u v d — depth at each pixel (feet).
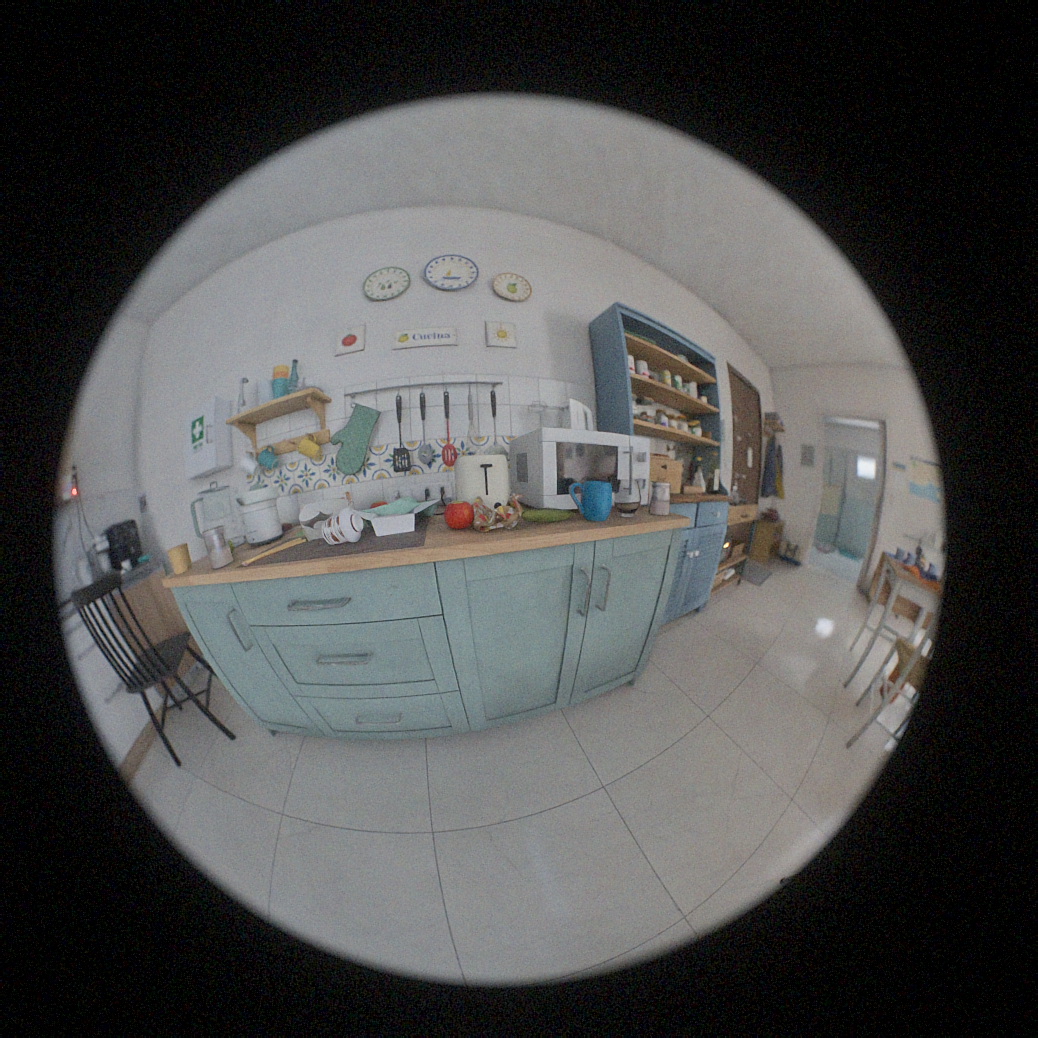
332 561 1.359
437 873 0.734
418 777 1.845
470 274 2.315
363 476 2.977
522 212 1.820
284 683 1.553
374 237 1.599
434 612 1.715
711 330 3.523
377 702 1.856
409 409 2.878
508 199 1.476
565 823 1.274
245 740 1.446
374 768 1.851
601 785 1.635
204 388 1.565
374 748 2.135
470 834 1.212
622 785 1.563
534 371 3.131
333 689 1.702
